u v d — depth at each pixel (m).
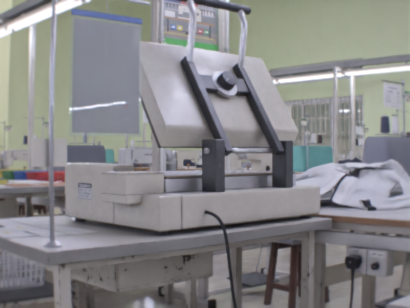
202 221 1.797
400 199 2.375
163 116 1.842
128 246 1.564
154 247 1.621
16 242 1.547
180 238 1.683
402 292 3.846
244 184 2.058
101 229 1.856
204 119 1.950
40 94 11.331
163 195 1.717
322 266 2.975
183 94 1.958
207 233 1.778
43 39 11.366
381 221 2.017
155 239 1.649
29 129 5.194
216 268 5.146
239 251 2.585
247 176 2.069
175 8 3.223
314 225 2.080
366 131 9.663
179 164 9.147
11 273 3.293
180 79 1.992
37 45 11.280
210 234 1.761
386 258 1.972
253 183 2.087
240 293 2.588
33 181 3.678
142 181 1.757
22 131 11.071
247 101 2.147
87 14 1.564
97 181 1.928
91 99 1.574
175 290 4.016
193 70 2.009
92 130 1.575
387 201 2.356
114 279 1.824
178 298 3.953
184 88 1.978
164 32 3.173
